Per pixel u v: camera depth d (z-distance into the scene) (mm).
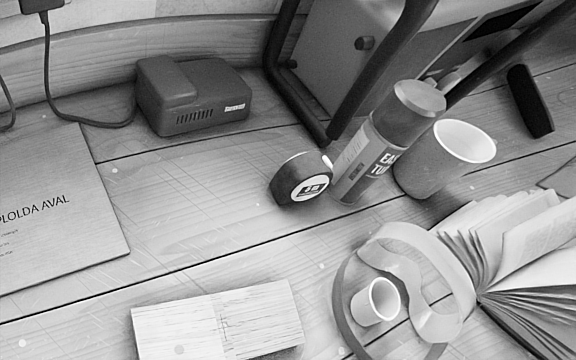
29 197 398
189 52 459
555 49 579
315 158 354
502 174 448
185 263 374
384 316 327
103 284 364
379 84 363
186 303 336
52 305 354
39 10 300
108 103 467
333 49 369
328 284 367
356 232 395
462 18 305
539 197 352
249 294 340
